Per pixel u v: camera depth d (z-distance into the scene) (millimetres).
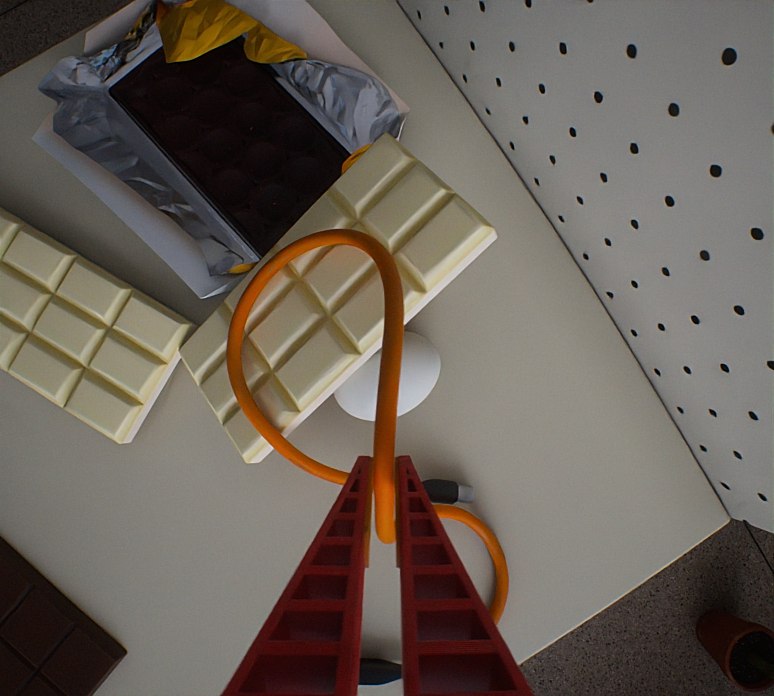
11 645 220
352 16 258
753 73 111
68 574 229
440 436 240
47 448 234
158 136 241
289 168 241
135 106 243
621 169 178
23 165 247
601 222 210
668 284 190
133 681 225
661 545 237
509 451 240
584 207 216
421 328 244
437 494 225
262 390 202
